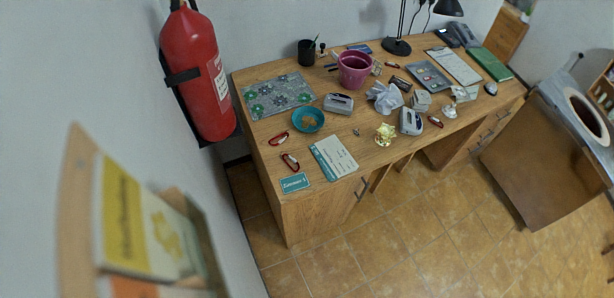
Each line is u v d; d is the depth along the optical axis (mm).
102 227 135
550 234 1357
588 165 821
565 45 1703
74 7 162
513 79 1191
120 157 233
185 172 528
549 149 1064
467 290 1188
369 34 1236
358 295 1203
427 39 1318
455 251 1340
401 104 963
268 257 1310
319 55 1109
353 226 1439
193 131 797
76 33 168
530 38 2112
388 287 1228
